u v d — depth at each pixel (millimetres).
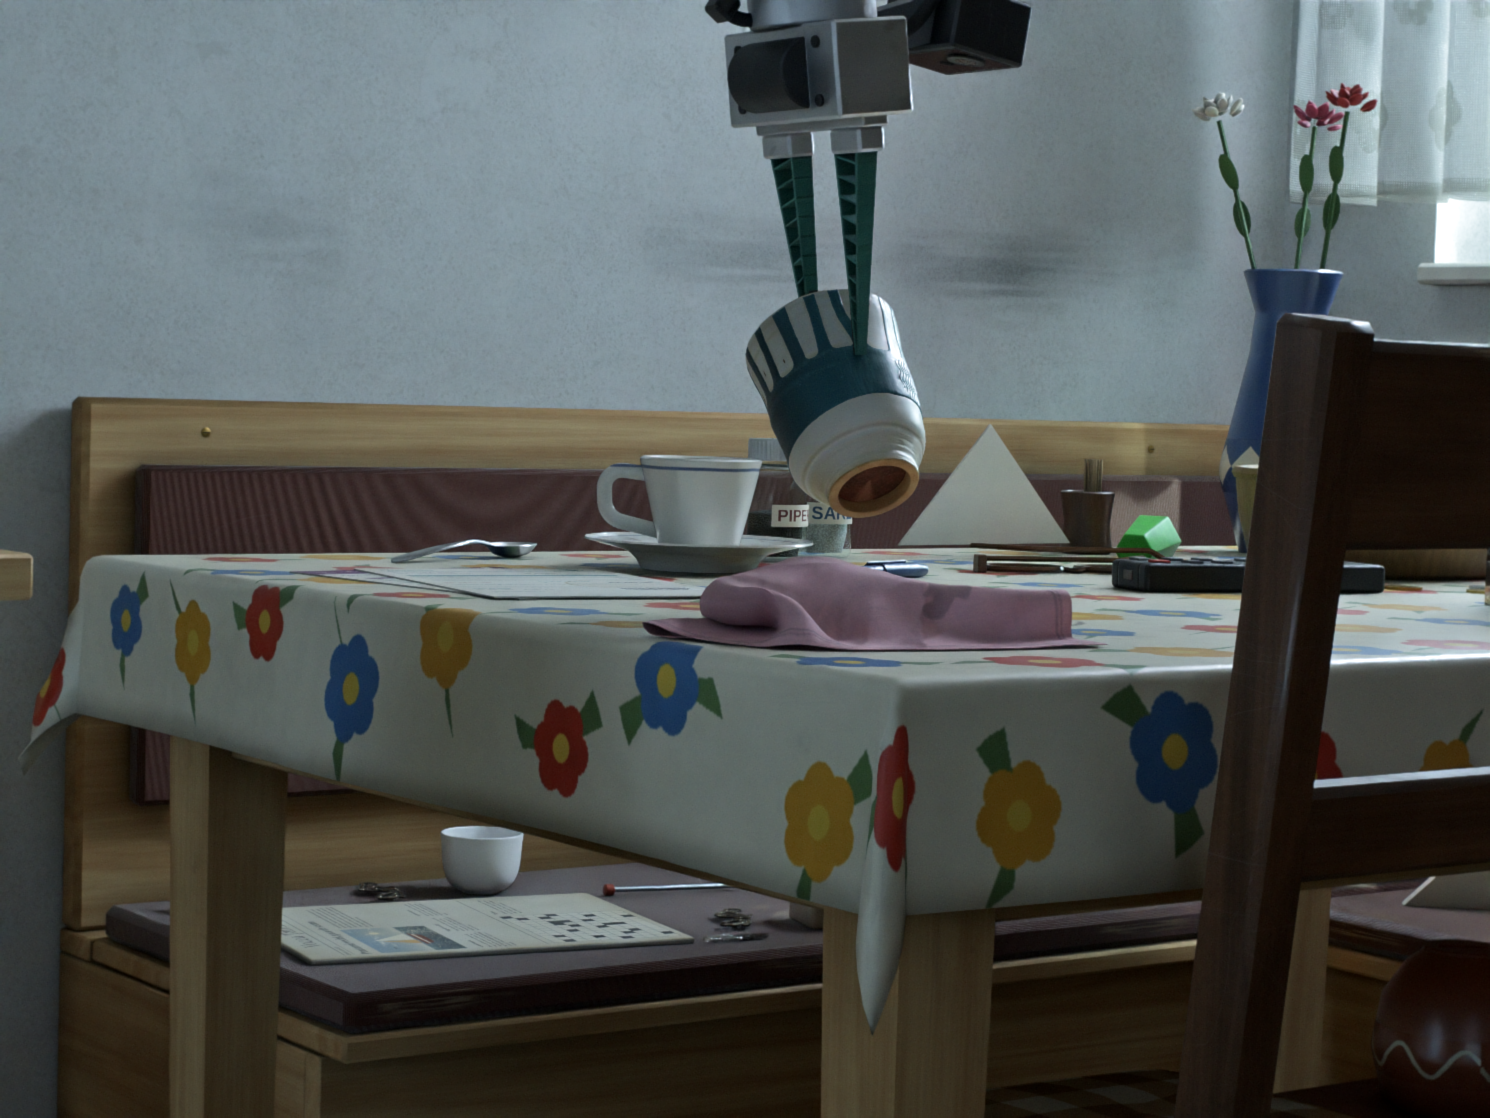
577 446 2559
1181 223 3000
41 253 2304
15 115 2284
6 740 2313
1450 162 2790
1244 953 1228
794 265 1550
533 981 2076
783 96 1483
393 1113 2043
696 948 2193
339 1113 2019
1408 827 1283
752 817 1276
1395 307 2965
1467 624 1609
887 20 1475
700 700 1312
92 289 2330
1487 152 2688
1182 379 3014
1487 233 2967
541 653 1415
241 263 2402
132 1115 2240
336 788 2420
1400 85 2747
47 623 2326
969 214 2839
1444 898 2474
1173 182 2990
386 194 2475
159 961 2222
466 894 2391
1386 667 1377
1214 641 1443
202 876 1793
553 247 2572
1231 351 3052
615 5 2593
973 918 1292
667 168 2635
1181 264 3003
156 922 2233
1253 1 3038
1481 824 1312
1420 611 1699
